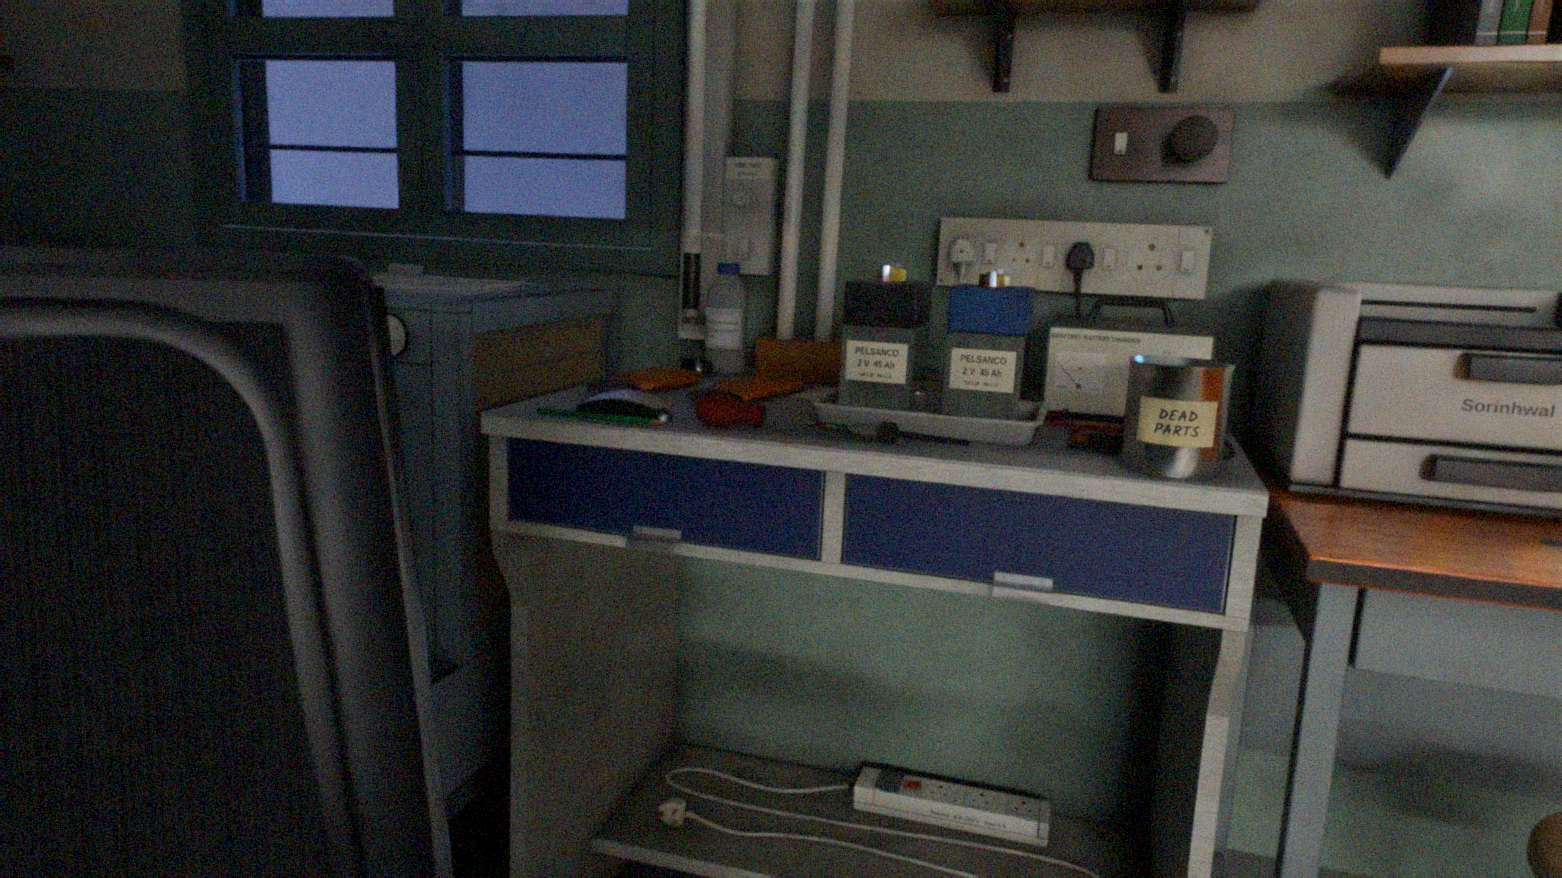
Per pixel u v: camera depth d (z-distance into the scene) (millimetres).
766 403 1424
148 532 537
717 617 1903
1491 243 1473
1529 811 1578
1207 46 1532
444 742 1425
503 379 1495
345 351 580
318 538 577
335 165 1952
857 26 1665
